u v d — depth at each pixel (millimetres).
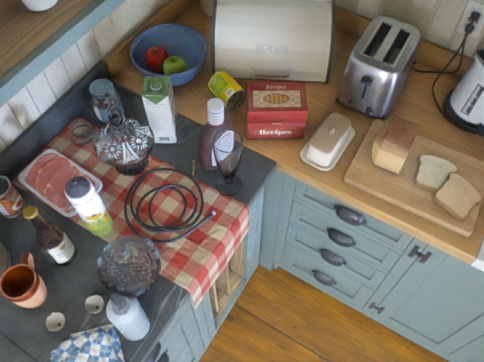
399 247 1373
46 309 1079
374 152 1250
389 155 1219
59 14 844
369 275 1625
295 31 1398
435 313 1574
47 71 1229
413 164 1285
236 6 1411
